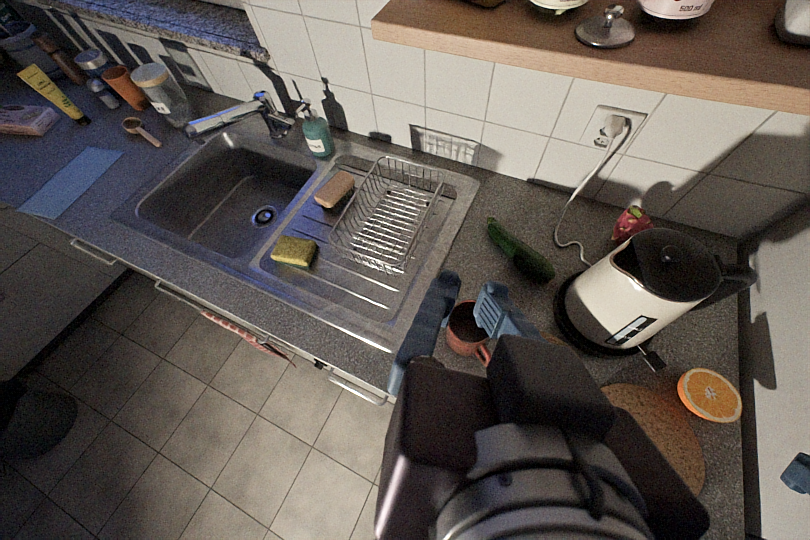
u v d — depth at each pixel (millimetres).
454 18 430
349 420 1388
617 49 372
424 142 862
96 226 823
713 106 530
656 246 452
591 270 549
